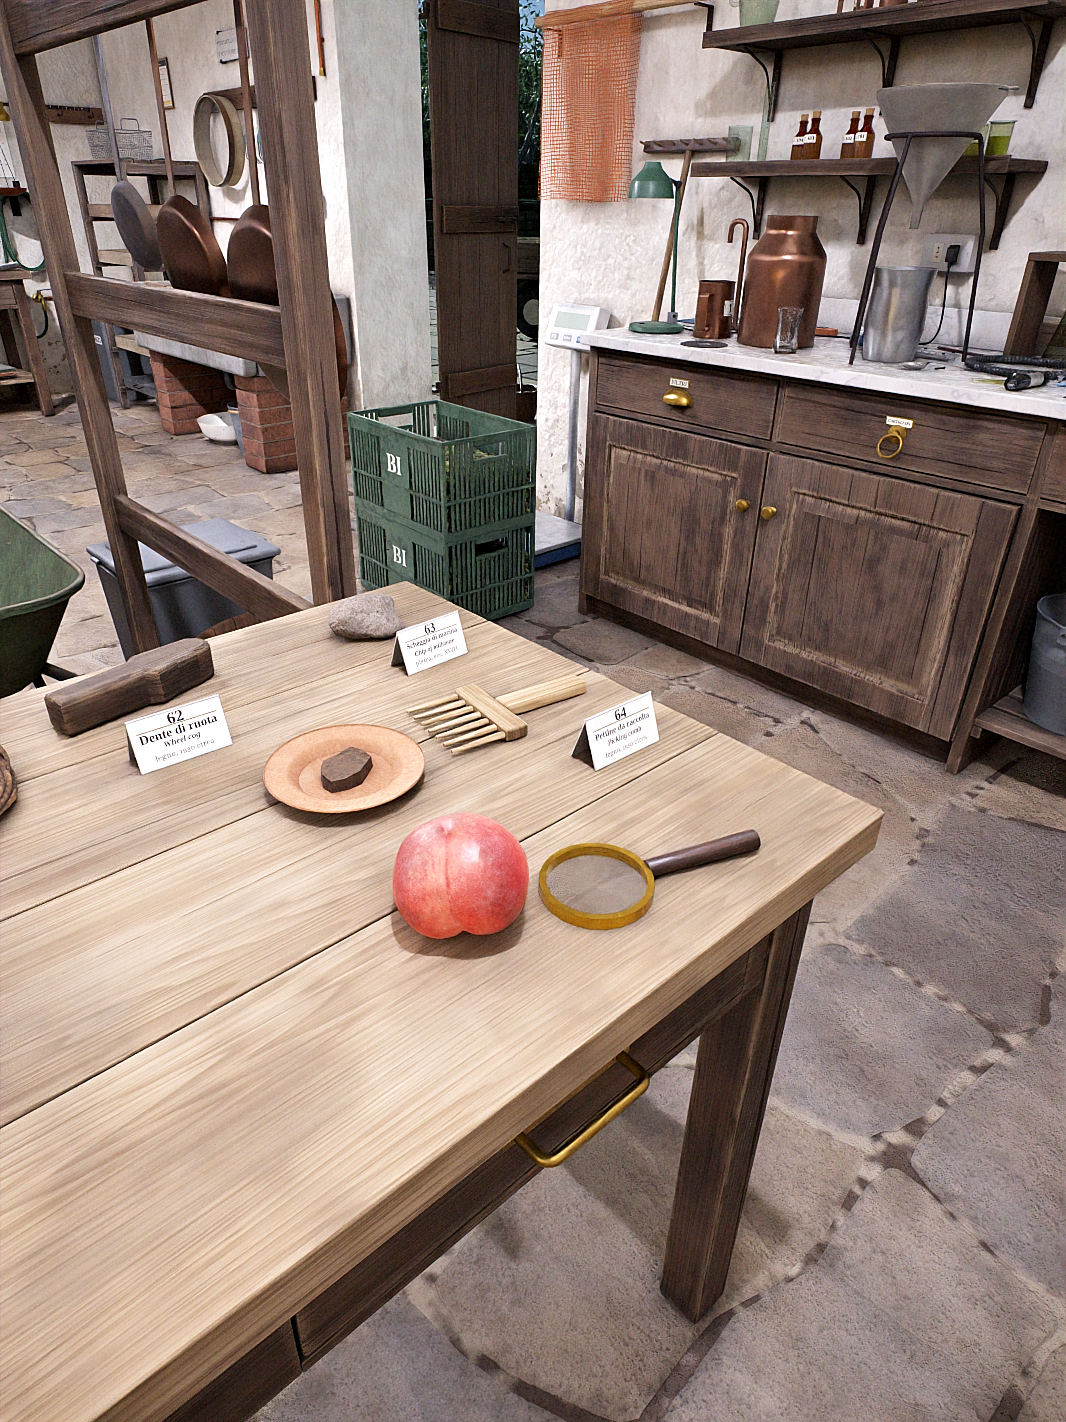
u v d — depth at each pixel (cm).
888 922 173.4
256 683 94.7
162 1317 41.1
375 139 413.2
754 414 226.2
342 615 101.5
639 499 262.0
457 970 59.7
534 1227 121.1
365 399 460.9
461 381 493.5
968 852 192.2
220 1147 48.4
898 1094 140.0
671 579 262.9
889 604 213.9
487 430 291.5
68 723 83.8
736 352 224.6
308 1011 56.6
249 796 76.8
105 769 80.2
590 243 319.8
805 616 232.6
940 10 199.3
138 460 470.6
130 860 69.3
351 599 103.4
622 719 82.2
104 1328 40.6
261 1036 54.9
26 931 62.5
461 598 282.9
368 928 63.1
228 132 451.5
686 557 255.9
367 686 94.3
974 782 215.6
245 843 71.2
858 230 249.4
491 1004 57.2
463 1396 104.0
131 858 69.5
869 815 75.3
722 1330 110.7
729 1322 111.4
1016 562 191.1
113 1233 44.4
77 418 557.7
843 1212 123.7
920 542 203.3
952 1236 120.7
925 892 181.0
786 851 71.0
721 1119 92.4
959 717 221.3
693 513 248.9
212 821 73.7
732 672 263.6
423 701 91.6
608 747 81.3
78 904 64.9
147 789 77.6
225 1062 53.2
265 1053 53.8
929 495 198.2
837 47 238.2
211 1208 45.5
